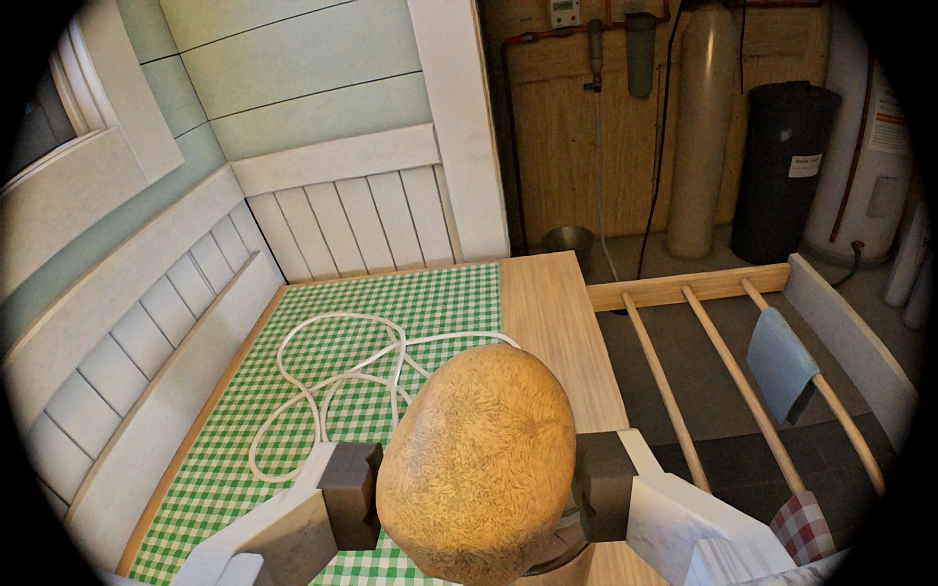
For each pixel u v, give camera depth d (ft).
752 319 5.618
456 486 0.215
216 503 1.492
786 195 5.670
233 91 2.175
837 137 5.407
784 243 6.133
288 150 2.325
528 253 7.297
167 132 1.880
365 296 2.478
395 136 2.236
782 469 1.436
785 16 5.418
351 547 0.270
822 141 5.121
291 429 1.745
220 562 0.193
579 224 7.849
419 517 0.216
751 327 5.504
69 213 1.351
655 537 0.236
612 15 5.696
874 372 1.641
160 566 1.289
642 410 4.827
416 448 0.234
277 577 0.225
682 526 0.216
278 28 1.980
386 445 1.603
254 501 1.481
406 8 1.917
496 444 0.224
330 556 0.263
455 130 2.202
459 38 1.933
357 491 0.255
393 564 1.229
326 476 0.266
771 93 5.286
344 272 2.886
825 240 6.174
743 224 6.454
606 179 7.288
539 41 5.980
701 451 4.259
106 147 1.530
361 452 0.289
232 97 2.195
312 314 2.423
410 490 0.224
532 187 7.449
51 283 1.308
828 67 5.328
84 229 1.416
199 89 2.168
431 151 2.277
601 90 6.402
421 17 1.883
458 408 0.238
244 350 2.260
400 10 1.923
